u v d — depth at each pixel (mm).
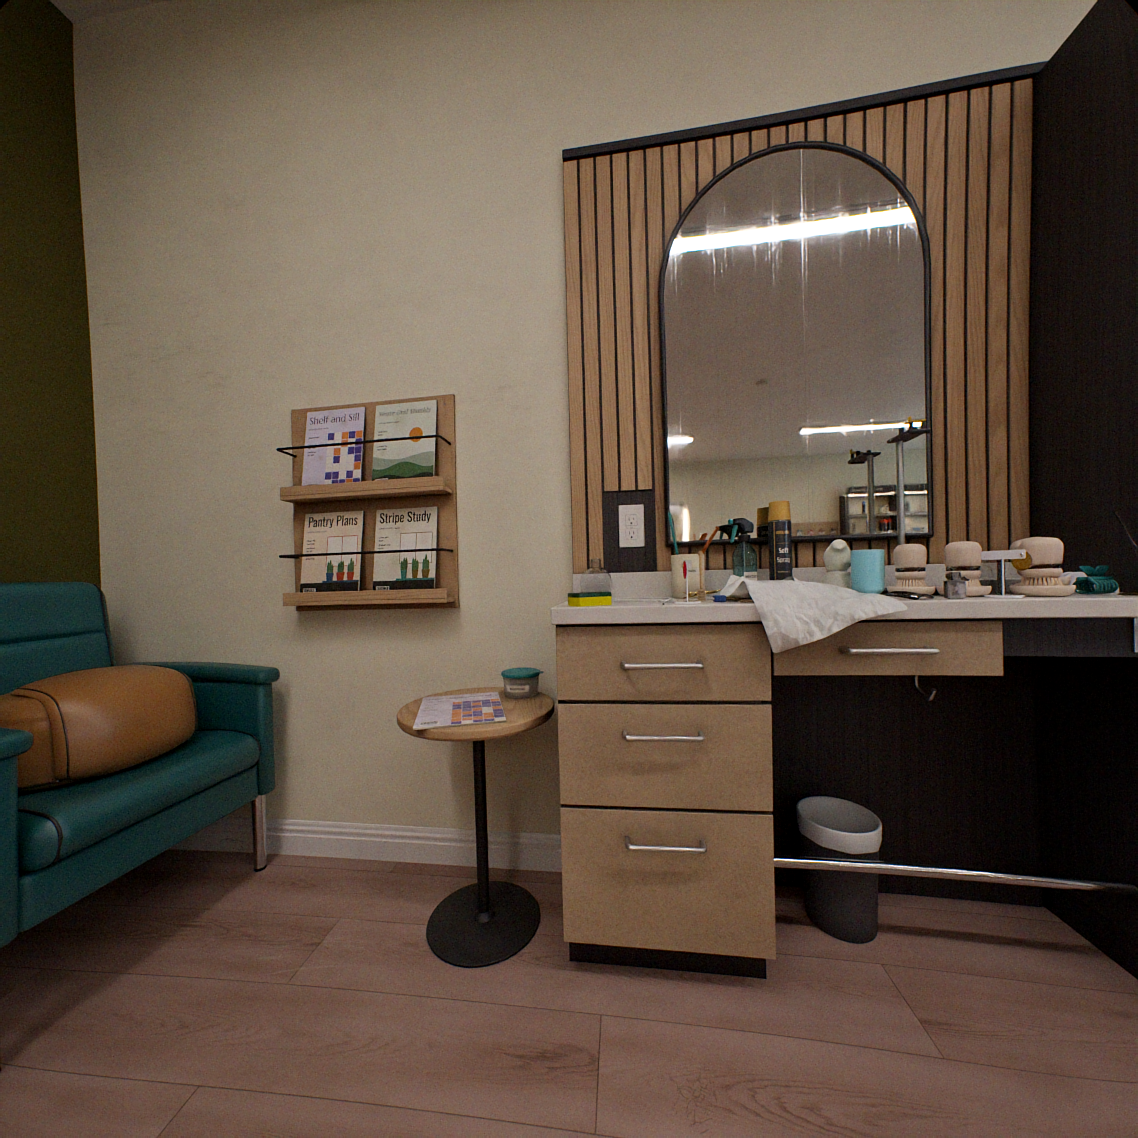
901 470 1167
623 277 1351
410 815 1491
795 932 1148
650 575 1342
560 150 1398
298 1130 774
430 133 1453
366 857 1499
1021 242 1211
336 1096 818
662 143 1328
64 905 962
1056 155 1149
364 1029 932
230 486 1566
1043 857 1220
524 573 1429
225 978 1068
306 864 1481
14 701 1053
